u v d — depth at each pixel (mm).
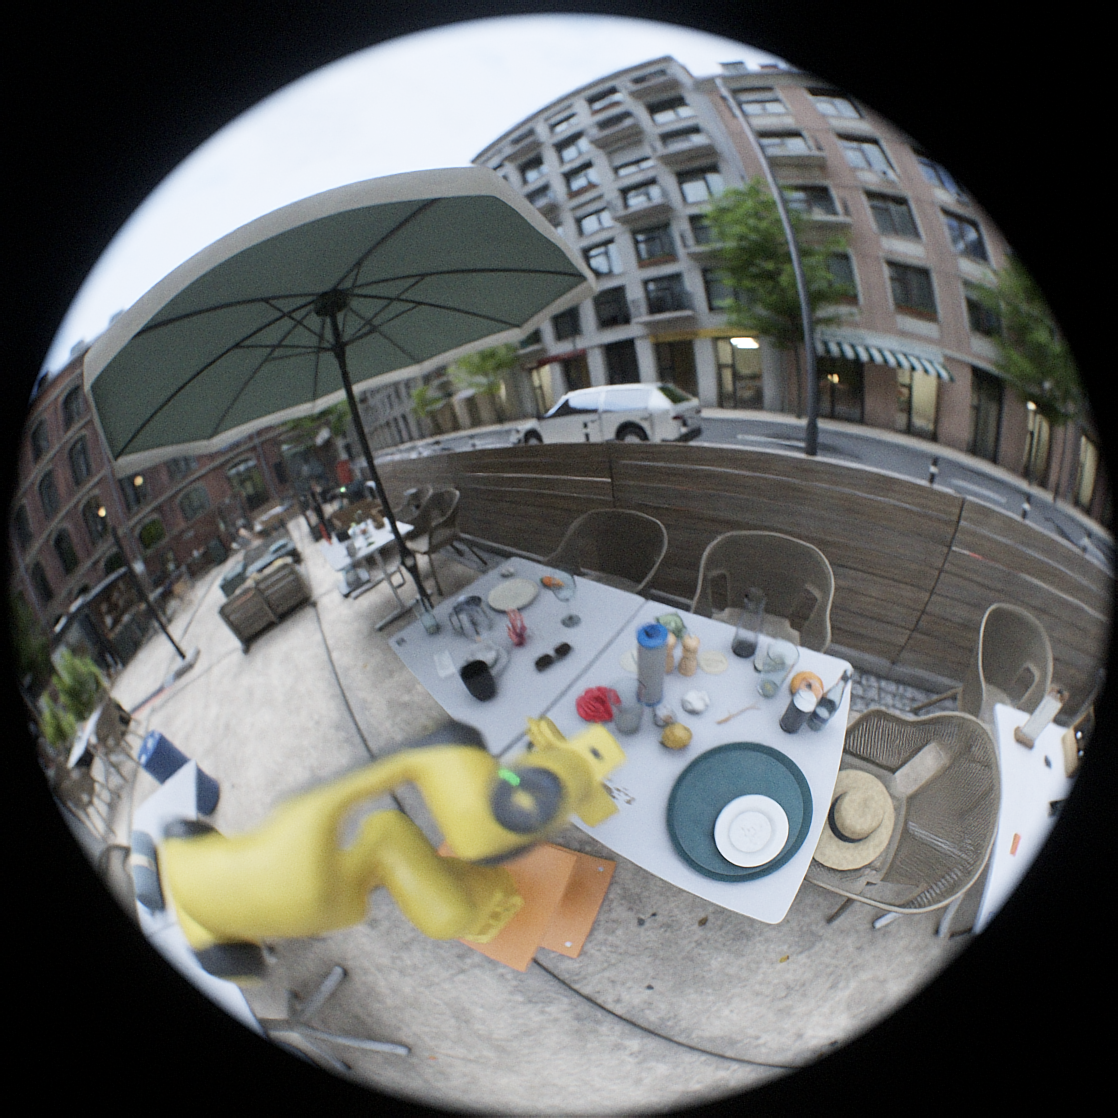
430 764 270
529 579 1380
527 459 2290
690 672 792
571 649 980
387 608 2771
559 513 2368
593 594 1207
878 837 350
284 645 2477
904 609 959
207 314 362
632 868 836
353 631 2524
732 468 1364
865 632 1173
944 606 763
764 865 336
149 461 643
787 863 320
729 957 392
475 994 365
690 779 551
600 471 1922
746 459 1291
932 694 866
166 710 1524
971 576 603
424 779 265
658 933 570
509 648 1030
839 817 447
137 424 410
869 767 557
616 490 1918
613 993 367
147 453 617
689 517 1673
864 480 923
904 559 896
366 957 417
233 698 1808
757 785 489
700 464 1470
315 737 1515
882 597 1044
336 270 727
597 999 350
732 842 400
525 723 770
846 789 534
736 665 788
